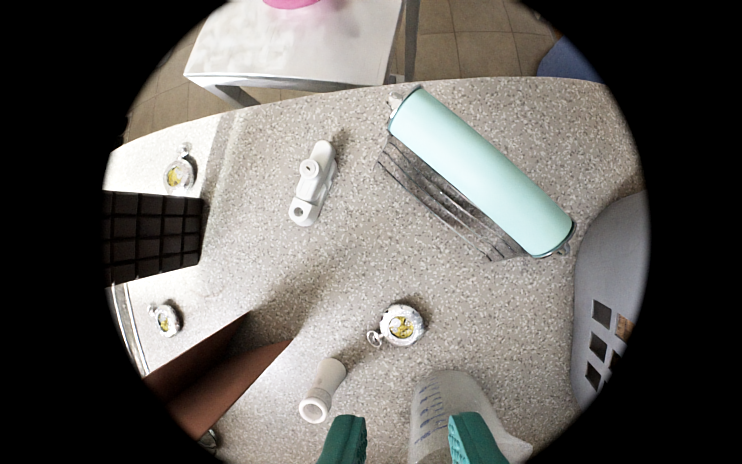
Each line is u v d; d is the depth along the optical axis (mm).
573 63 755
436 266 257
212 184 279
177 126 280
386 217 260
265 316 282
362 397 276
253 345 287
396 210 258
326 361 271
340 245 267
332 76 354
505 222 127
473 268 254
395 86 250
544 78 232
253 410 294
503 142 242
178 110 1254
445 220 253
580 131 232
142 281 301
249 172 273
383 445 278
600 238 203
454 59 1085
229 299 286
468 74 1083
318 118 261
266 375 288
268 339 284
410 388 269
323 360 275
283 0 329
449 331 260
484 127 243
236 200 277
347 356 274
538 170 240
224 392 187
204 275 288
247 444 301
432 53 1094
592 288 205
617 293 166
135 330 307
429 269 258
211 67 374
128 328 310
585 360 212
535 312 249
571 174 236
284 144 266
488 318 255
